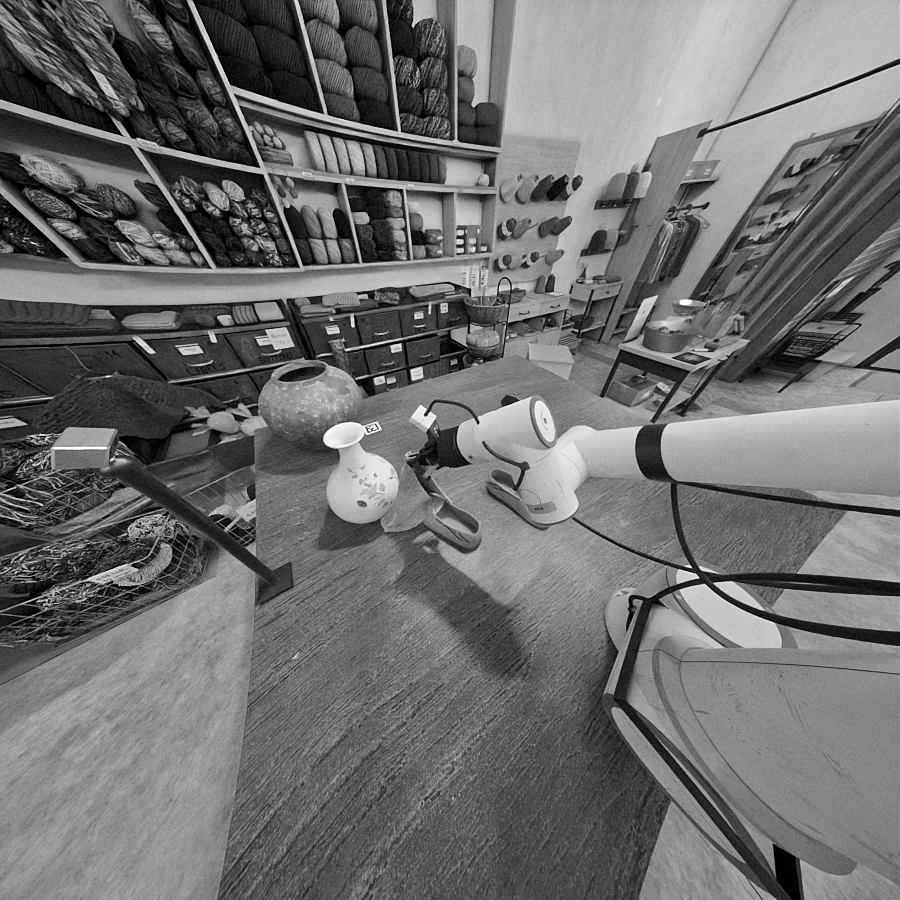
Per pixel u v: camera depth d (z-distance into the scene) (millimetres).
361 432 572
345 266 1877
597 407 1137
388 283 2268
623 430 373
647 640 363
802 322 3062
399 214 1908
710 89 3113
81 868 961
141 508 1525
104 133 1227
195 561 1448
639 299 4585
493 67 1932
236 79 1372
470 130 1896
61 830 1006
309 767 419
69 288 1542
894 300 3069
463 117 1845
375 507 624
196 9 1295
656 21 2458
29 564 1203
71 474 1300
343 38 1579
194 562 1449
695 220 3552
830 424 237
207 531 430
